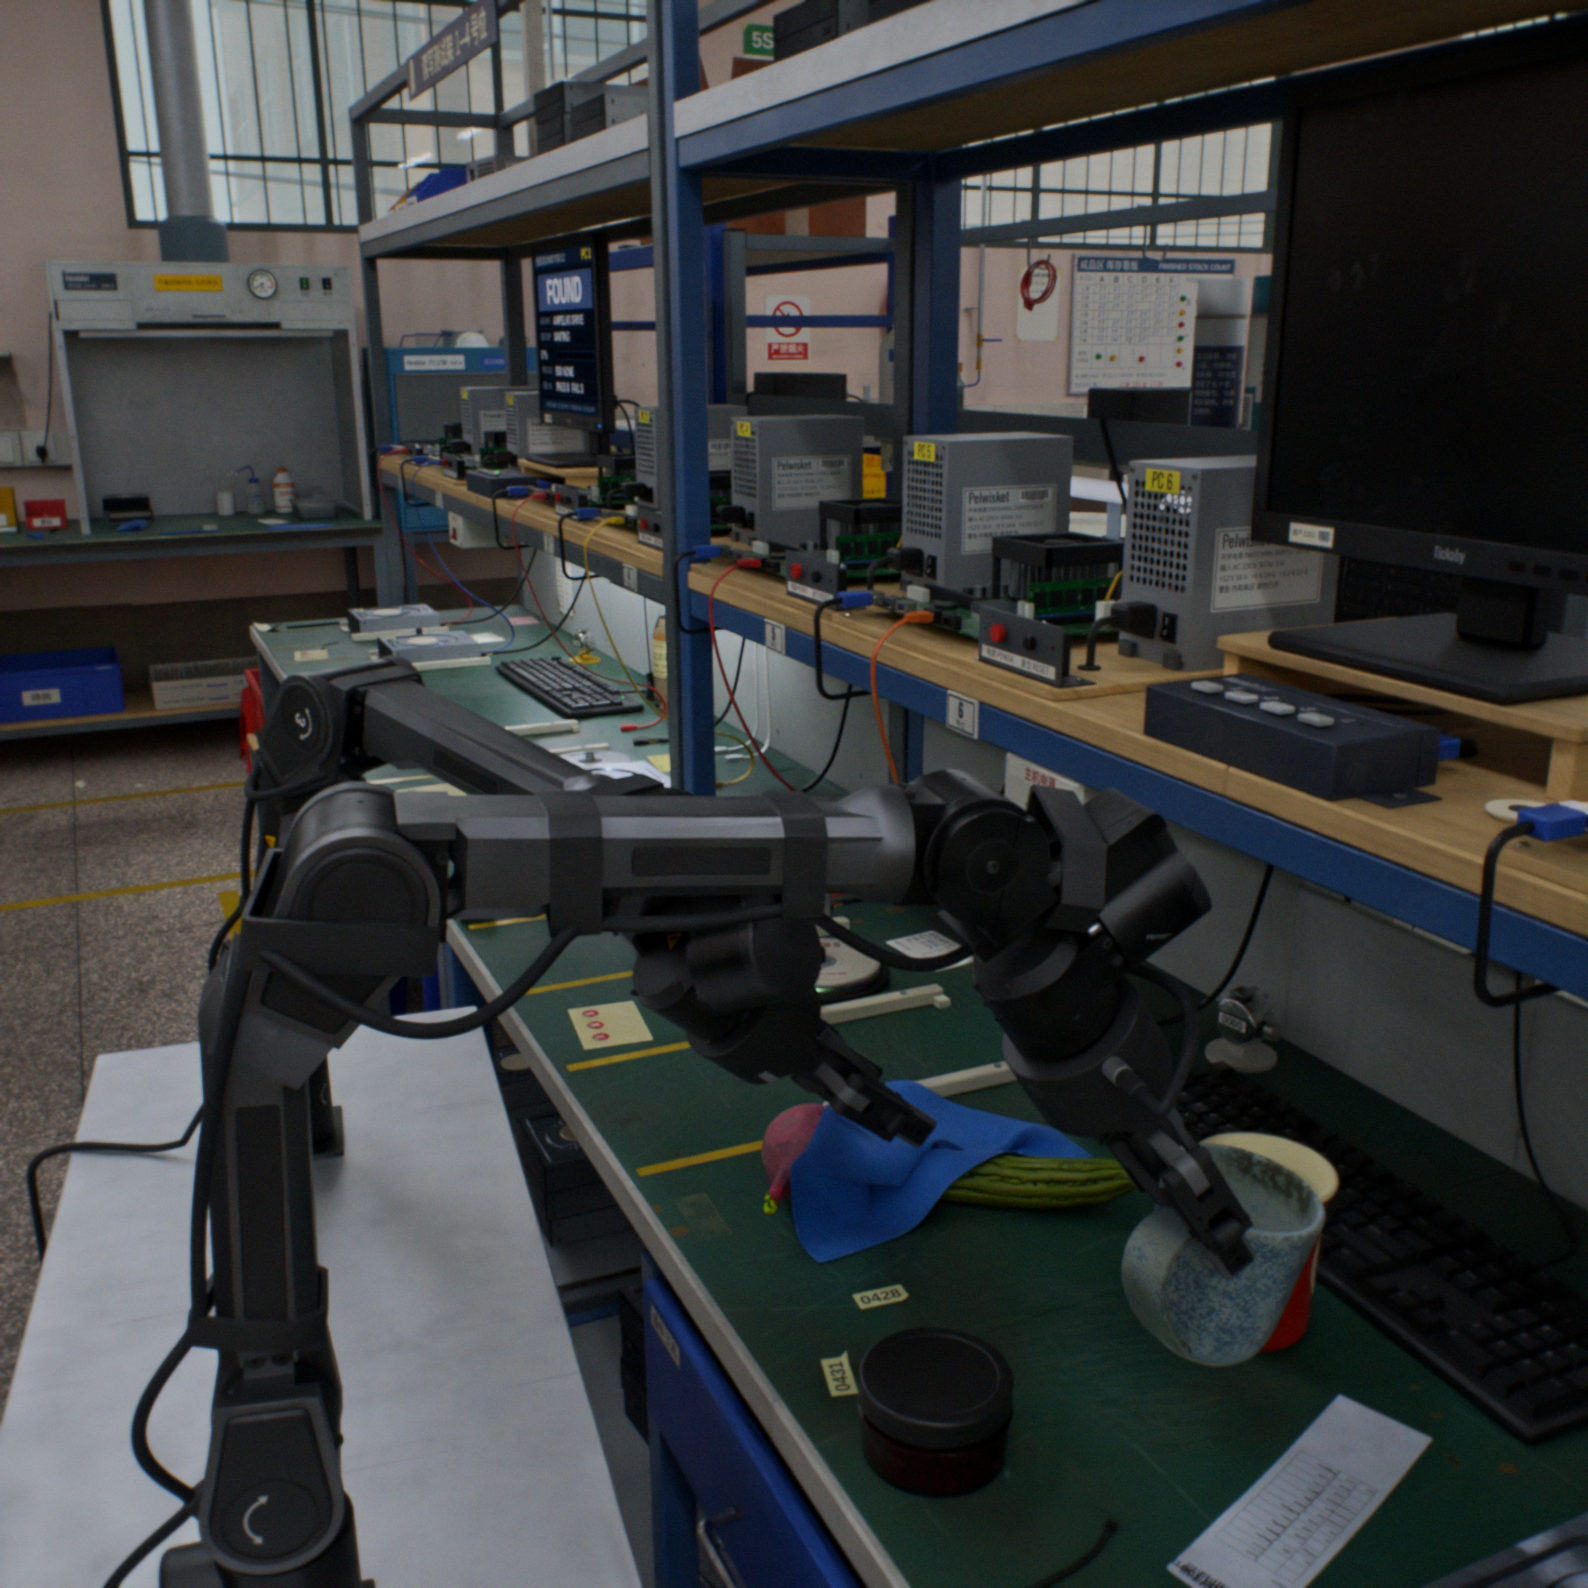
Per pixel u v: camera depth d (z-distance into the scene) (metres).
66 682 5.092
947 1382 0.839
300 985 0.595
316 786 1.088
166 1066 1.365
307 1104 0.658
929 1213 1.094
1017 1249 1.050
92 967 3.531
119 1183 1.175
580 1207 2.079
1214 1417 0.886
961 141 1.632
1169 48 1.113
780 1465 0.954
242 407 5.381
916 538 1.499
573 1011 1.426
